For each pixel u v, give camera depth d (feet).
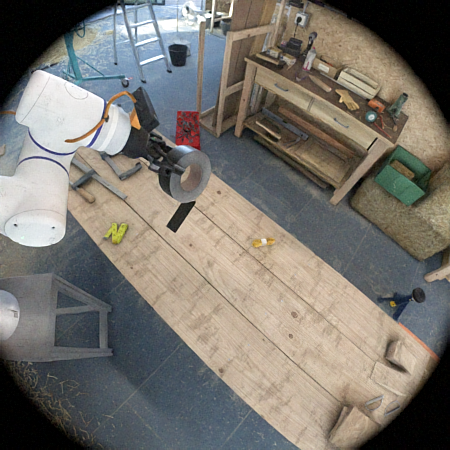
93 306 3.990
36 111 1.000
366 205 6.453
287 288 2.791
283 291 2.767
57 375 3.993
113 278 5.089
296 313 2.654
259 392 2.215
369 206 6.447
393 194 5.692
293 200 6.760
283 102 7.840
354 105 4.903
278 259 2.967
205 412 4.047
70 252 5.251
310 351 2.460
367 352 2.500
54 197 1.167
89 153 3.500
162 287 2.632
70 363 4.146
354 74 5.561
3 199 0.977
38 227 1.080
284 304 2.691
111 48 10.599
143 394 4.075
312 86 5.217
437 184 5.156
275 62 5.467
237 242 3.022
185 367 4.403
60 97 1.044
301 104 5.511
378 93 5.546
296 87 5.227
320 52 5.874
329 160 6.755
